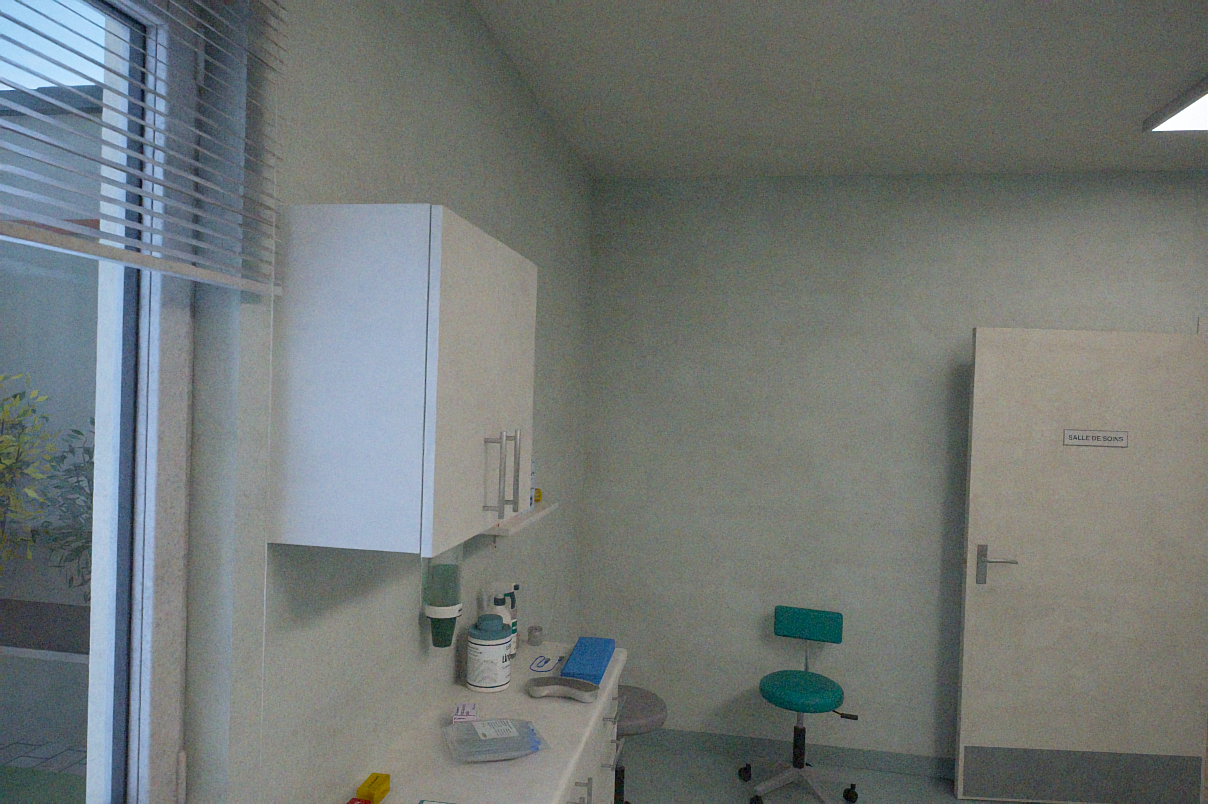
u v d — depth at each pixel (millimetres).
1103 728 3366
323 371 1275
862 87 2629
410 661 1892
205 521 1224
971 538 3374
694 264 3776
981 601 3376
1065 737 3372
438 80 1935
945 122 2929
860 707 3661
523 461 1748
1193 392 3336
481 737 1723
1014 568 3370
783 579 3717
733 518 3754
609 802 2441
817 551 3689
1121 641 3359
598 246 3855
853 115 2889
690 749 3787
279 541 1291
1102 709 3365
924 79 2548
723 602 3766
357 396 1265
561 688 2113
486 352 1473
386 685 1767
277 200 1227
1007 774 3381
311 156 1391
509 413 1631
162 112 1008
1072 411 3353
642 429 3826
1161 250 3429
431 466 1245
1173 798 3359
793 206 3695
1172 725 3357
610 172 3738
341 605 1553
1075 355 3350
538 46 2399
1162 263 3429
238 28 1207
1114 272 3462
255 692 1284
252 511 1259
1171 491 3344
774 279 3712
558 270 3221
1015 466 3364
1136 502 3349
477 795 1590
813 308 3683
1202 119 2701
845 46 2330
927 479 3602
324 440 1275
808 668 3570
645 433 3823
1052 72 2462
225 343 1215
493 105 2348
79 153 865
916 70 2481
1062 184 3495
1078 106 2731
